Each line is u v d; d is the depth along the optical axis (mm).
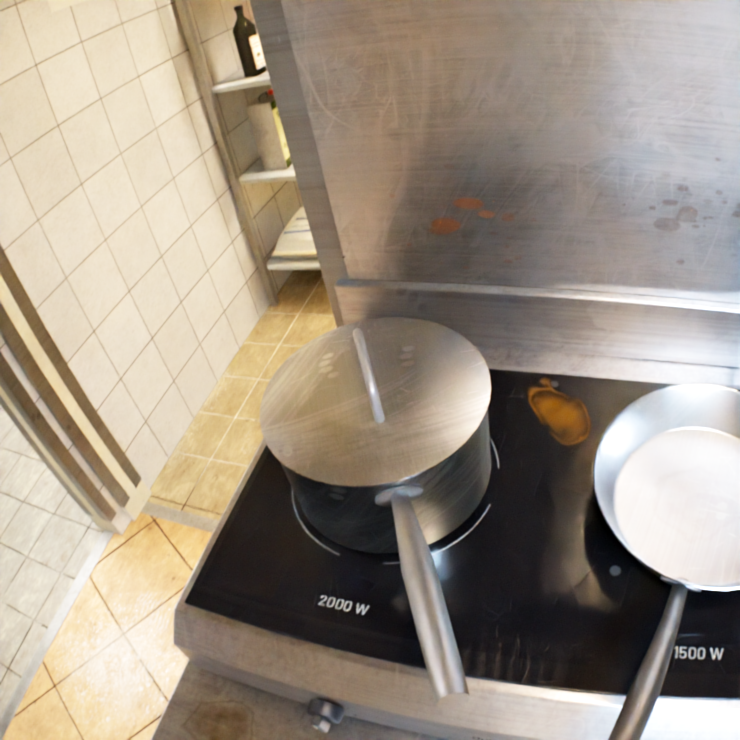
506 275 787
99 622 1589
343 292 875
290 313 2603
